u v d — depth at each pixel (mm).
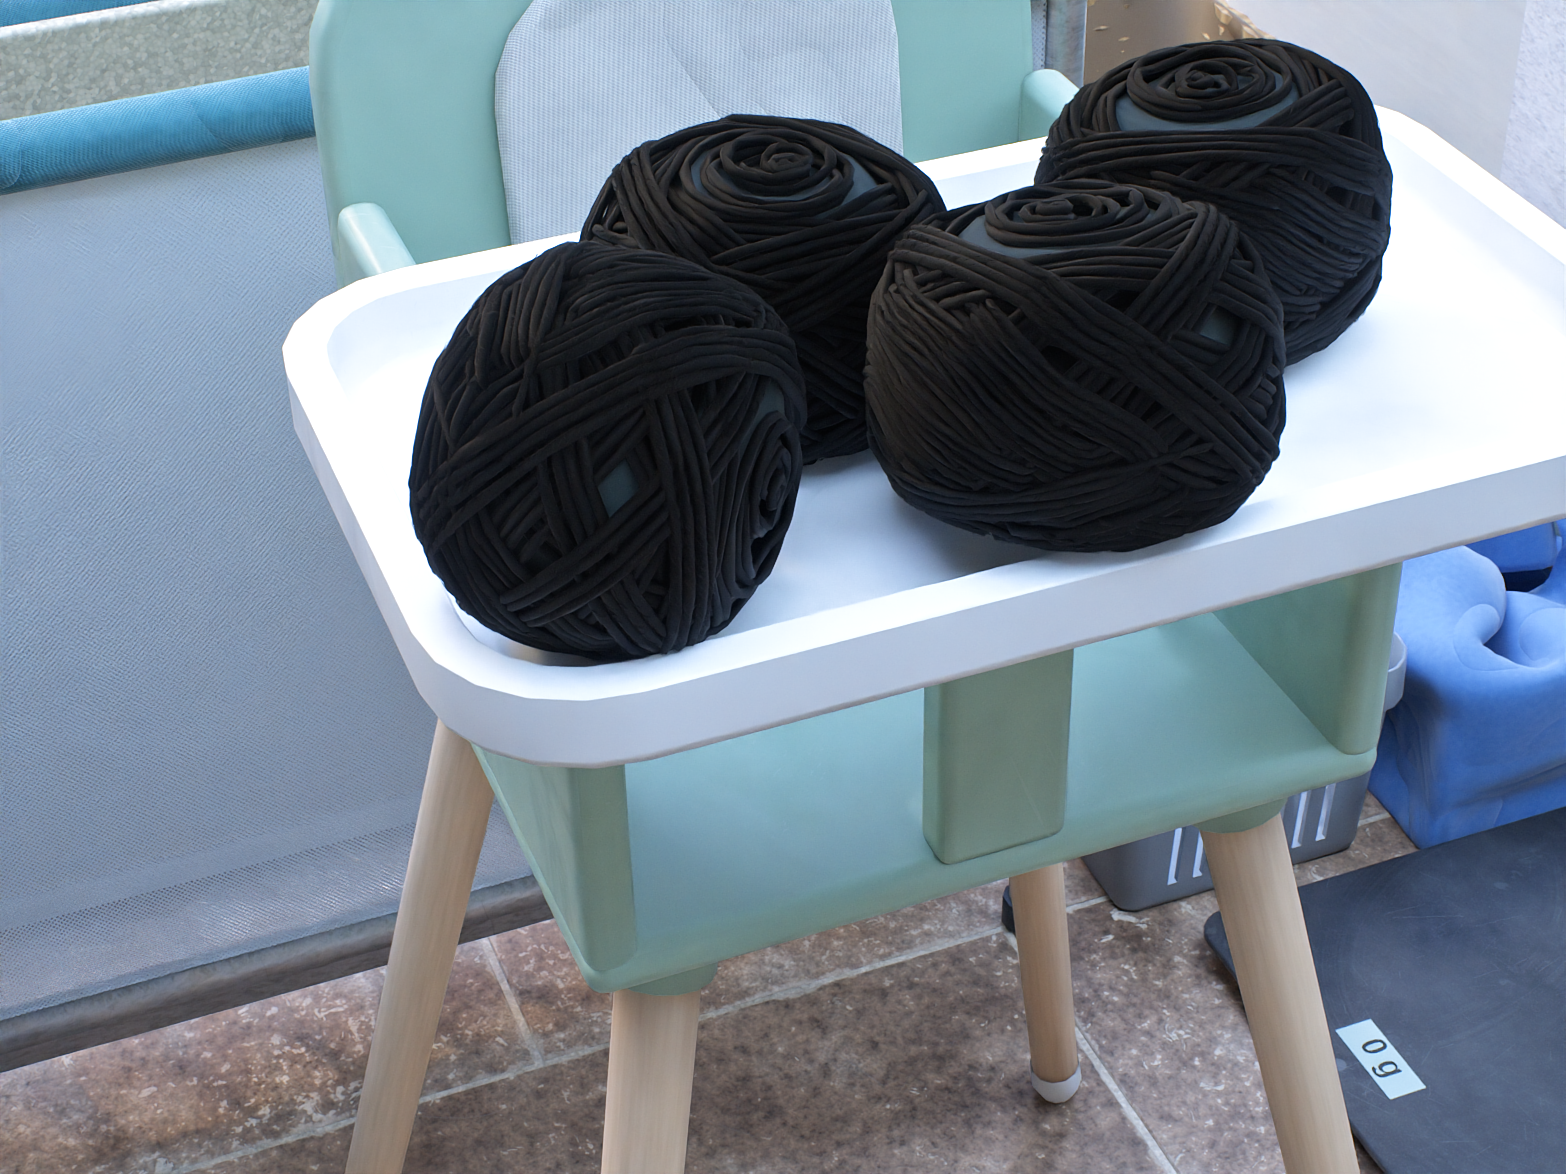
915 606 738
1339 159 825
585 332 694
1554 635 1741
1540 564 1920
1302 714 1003
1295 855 1740
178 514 1446
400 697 1430
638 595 696
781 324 743
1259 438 742
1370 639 957
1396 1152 1517
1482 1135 1525
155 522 1320
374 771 1611
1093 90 858
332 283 1284
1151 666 1029
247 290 1270
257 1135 1579
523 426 689
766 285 782
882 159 822
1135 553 756
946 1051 1622
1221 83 843
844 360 798
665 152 825
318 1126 1585
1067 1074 1555
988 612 742
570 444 686
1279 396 750
